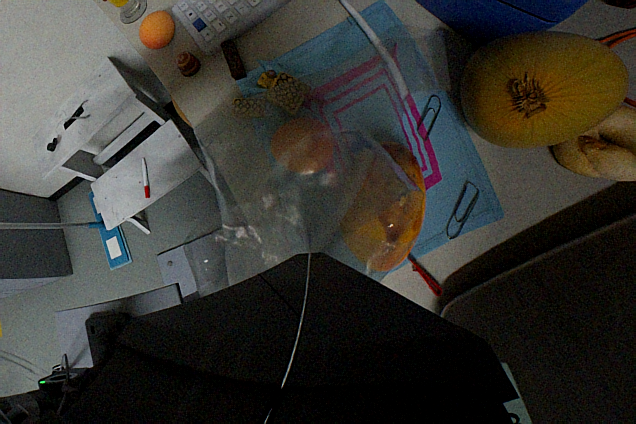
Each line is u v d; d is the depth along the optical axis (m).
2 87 0.807
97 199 0.959
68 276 1.285
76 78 0.834
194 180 0.910
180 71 0.270
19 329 1.463
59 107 0.928
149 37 0.282
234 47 0.213
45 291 1.384
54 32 0.684
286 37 0.179
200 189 0.882
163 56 0.303
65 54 0.750
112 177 0.930
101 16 0.663
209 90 0.245
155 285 0.913
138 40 0.343
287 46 0.178
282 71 0.174
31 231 1.261
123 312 0.305
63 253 1.307
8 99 0.853
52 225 1.024
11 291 1.343
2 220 1.191
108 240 1.133
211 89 0.243
